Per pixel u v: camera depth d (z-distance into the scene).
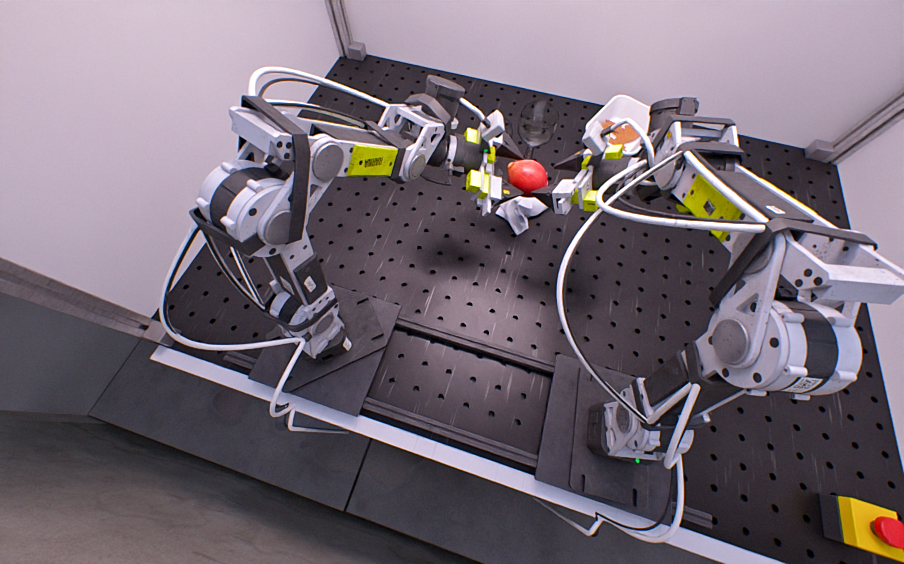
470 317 0.736
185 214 0.736
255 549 0.838
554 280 0.775
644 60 0.886
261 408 1.507
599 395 0.636
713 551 0.571
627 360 0.700
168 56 0.617
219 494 1.108
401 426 0.643
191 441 1.449
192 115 0.690
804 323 0.279
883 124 0.821
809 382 0.280
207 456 1.426
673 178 0.427
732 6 0.745
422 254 0.799
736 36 0.787
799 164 0.931
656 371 0.430
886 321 0.713
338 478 1.397
